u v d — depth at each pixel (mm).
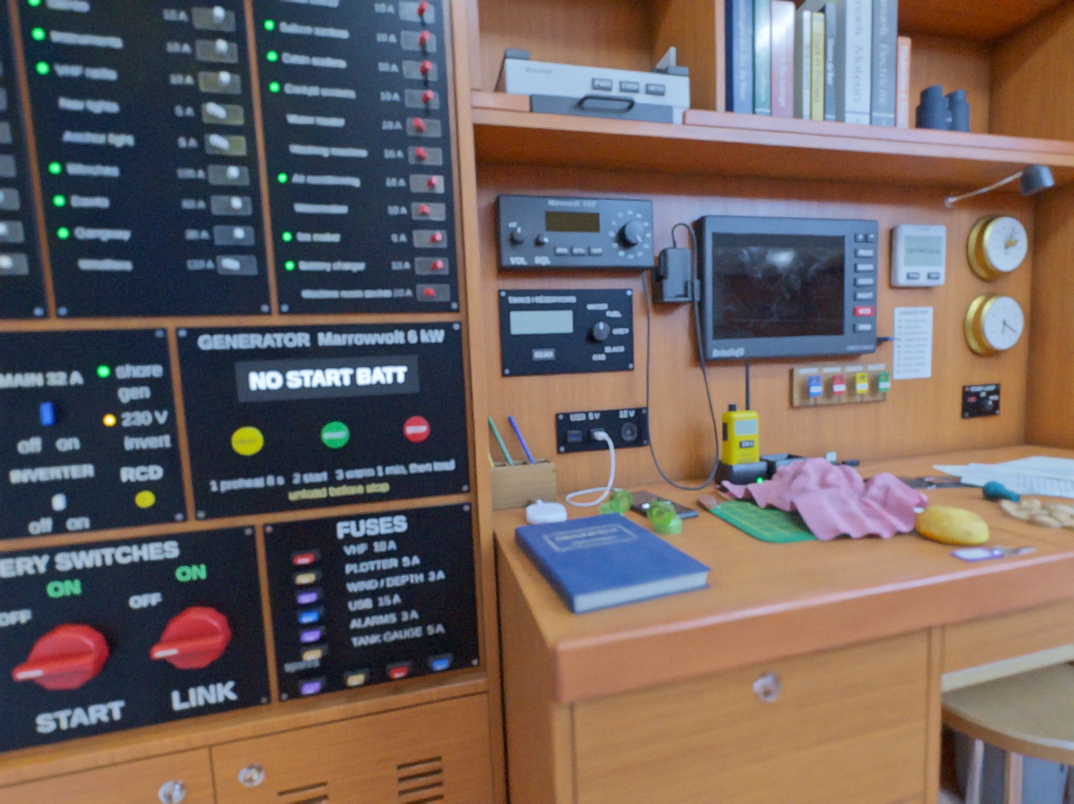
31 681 590
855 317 998
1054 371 1117
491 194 842
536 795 525
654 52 977
